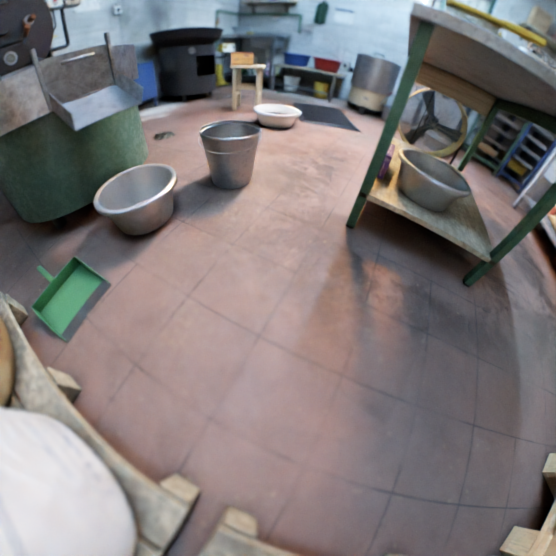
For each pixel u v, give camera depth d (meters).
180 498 0.267
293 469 0.400
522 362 0.610
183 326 0.569
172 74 1.676
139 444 0.374
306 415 0.480
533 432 0.435
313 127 1.670
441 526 0.299
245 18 2.242
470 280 0.773
